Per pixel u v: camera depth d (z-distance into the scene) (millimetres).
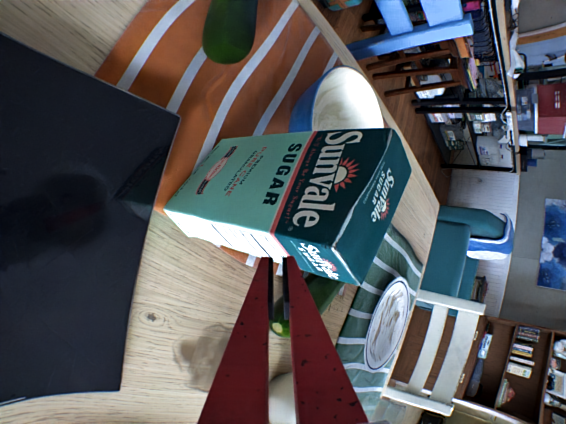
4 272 164
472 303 889
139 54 227
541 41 3650
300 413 69
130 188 232
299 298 115
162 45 241
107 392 224
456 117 2602
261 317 105
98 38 200
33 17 167
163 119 245
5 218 162
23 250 172
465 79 1659
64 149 188
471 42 1497
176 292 285
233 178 230
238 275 340
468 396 2499
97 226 215
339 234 151
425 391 2808
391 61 1803
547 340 2238
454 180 3573
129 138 226
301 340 95
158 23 233
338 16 1675
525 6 3304
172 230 278
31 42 168
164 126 247
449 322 2703
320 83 299
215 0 244
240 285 343
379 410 2856
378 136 186
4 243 163
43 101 171
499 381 2385
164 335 278
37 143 172
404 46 581
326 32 409
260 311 108
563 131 1871
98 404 225
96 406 223
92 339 215
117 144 219
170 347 283
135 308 255
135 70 228
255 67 323
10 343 168
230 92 304
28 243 175
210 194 233
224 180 235
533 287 2566
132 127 226
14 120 159
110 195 221
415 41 560
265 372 82
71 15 182
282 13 339
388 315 634
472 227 2046
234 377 80
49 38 175
